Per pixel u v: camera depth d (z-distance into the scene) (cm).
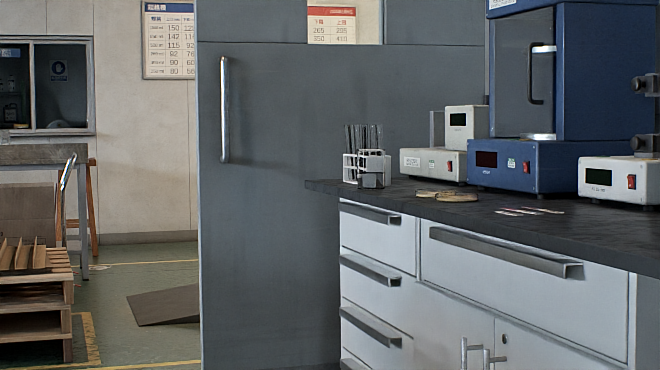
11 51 757.0
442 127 265.3
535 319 157.6
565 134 189.4
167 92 788.3
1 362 399.6
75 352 416.6
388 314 227.8
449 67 283.6
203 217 265.1
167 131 790.4
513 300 165.0
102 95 773.1
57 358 406.1
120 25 773.5
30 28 753.3
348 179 252.5
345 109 275.0
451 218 165.9
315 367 277.5
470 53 285.2
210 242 266.1
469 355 179.2
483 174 211.7
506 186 201.1
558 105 190.8
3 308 393.2
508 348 163.5
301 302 275.1
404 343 217.8
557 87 190.9
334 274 277.4
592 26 189.6
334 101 273.9
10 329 408.5
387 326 228.7
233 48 264.4
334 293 277.8
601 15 190.0
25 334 398.6
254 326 271.5
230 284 268.6
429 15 280.6
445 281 193.8
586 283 142.0
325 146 274.0
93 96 775.9
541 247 135.3
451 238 181.8
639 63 193.4
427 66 281.5
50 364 396.0
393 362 225.4
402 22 278.3
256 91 267.1
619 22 191.4
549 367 149.9
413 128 281.5
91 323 476.6
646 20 193.2
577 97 189.7
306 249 274.4
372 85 276.9
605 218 153.4
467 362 180.2
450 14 282.5
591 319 140.9
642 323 130.7
